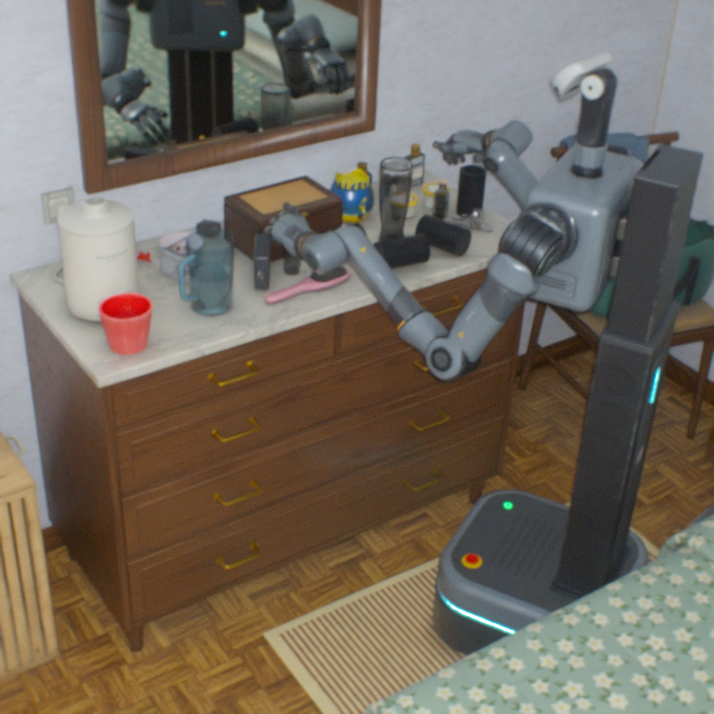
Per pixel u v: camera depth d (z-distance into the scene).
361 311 2.742
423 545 3.290
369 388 2.880
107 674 2.859
